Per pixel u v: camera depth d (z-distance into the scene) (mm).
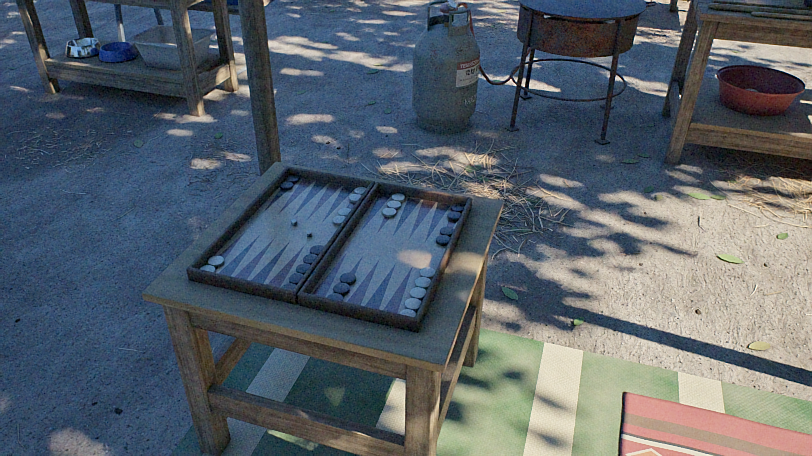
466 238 1378
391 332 1135
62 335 1833
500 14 4571
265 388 1673
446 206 1473
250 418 1384
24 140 2856
